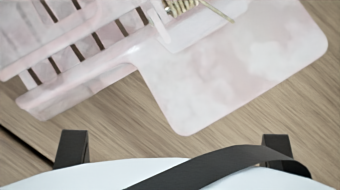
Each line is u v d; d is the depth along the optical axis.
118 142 0.243
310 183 0.089
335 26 0.246
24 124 0.235
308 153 0.258
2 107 0.232
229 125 0.249
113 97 0.238
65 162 0.112
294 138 0.255
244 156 0.091
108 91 0.237
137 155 0.246
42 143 0.238
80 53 0.232
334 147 0.259
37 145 0.238
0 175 0.238
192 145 0.248
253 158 0.091
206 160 0.087
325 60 0.249
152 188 0.080
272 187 0.085
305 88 0.251
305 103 0.252
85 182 0.085
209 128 0.248
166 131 0.245
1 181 0.238
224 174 0.085
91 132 0.240
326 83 0.252
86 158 0.118
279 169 0.111
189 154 0.249
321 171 0.261
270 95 0.249
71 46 0.231
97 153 0.243
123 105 0.240
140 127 0.243
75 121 0.238
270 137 0.119
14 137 0.239
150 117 0.243
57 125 0.237
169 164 0.088
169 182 0.082
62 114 0.236
